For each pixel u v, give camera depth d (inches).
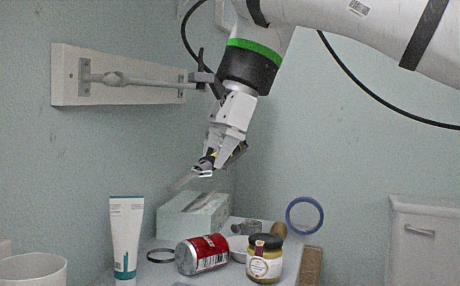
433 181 66.31
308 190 71.25
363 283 70.70
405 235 60.55
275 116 71.24
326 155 69.89
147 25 35.57
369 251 69.89
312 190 71.08
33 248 23.84
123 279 27.59
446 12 19.42
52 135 24.66
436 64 20.38
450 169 65.53
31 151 23.04
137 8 33.60
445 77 20.73
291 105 70.39
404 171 67.20
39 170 23.80
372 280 70.28
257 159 72.80
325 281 72.23
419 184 66.87
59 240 26.12
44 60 23.48
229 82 28.24
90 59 25.98
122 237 27.49
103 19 28.94
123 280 27.65
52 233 25.39
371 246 69.72
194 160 50.73
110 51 30.16
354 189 69.39
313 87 69.21
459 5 19.30
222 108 28.66
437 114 65.13
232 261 33.95
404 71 65.61
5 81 20.84
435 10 19.49
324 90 68.84
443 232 59.24
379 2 20.80
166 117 41.20
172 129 42.99
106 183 31.09
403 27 20.40
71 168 26.73
